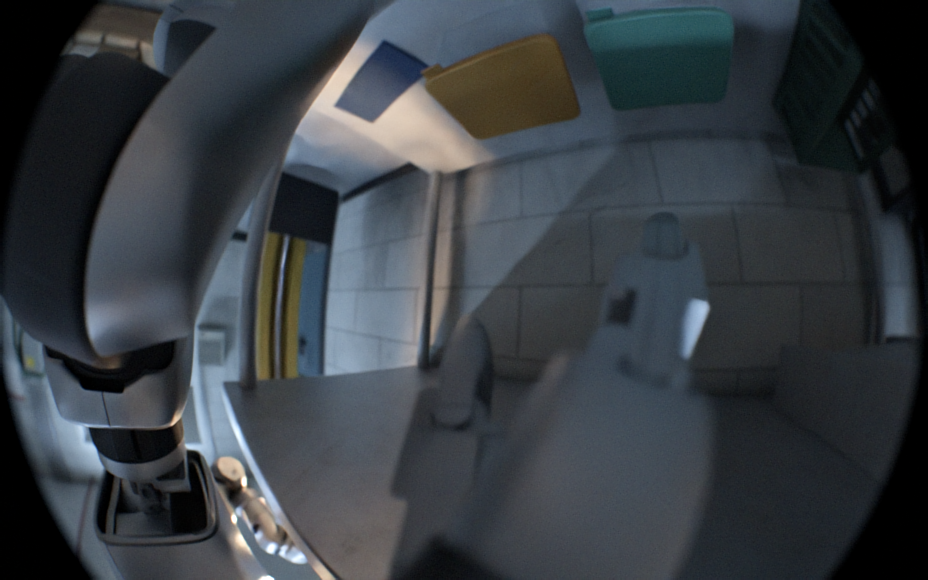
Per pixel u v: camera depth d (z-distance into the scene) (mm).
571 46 327
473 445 61
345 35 71
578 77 402
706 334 439
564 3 237
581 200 649
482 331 103
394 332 1009
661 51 177
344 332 1225
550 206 700
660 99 259
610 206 602
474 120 399
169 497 75
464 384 78
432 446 63
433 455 61
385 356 1028
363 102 511
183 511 94
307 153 790
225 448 1777
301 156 803
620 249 582
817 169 199
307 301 1802
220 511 93
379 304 1079
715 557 61
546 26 228
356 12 70
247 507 257
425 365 814
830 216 189
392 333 1015
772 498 74
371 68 406
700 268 53
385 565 110
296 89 59
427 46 363
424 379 669
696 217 467
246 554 94
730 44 106
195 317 56
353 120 579
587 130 570
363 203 1249
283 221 918
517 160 772
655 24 143
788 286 302
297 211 968
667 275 54
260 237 414
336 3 57
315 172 935
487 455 60
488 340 103
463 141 691
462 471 56
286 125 65
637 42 180
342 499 174
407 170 901
